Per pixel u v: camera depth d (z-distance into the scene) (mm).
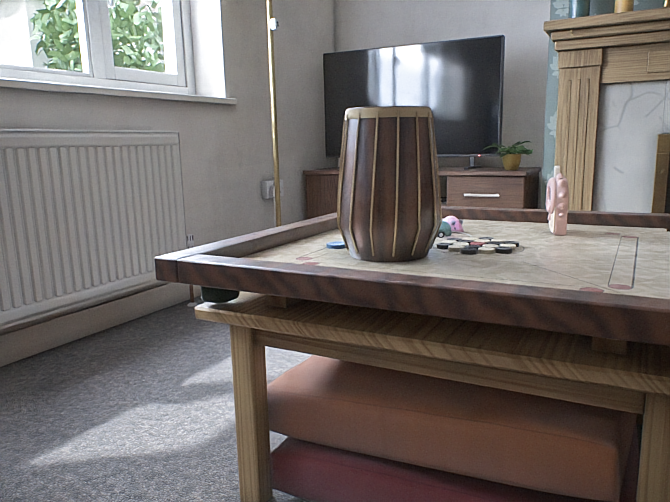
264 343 963
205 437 1279
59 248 1739
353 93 3088
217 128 2526
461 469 847
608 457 726
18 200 1608
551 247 1074
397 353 846
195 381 1584
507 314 663
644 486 702
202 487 1092
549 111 2582
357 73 3056
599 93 2371
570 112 2406
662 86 2264
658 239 1132
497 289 676
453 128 2866
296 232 1206
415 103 2935
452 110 2852
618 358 692
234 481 1110
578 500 835
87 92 1898
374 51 2989
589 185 2423
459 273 882
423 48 2864
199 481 1112
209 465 1167
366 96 3056
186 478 1123
